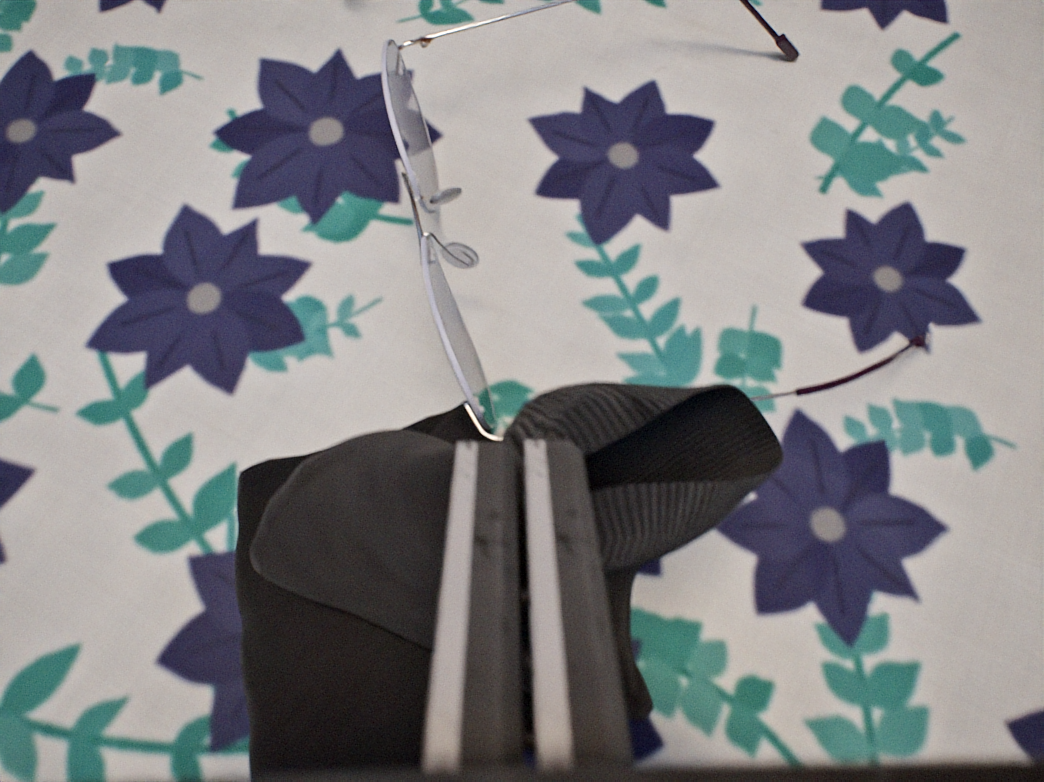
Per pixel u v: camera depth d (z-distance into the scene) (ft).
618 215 0.835
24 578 0.699
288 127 0.874
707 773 0.186
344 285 0.804
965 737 0.656
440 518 0.445
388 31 0.923
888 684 0.670
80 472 0.733
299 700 0.630
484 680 0.252
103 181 0.847
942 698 0.666
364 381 0.766
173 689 0.666
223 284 0.804
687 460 0.629
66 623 0.685
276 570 0.607
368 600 0.572
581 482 0.356
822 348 0.780
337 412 0.755
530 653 0.277
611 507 0.434
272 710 0.622
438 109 0.883
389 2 0.939
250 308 0.794
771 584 0.698
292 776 0.188
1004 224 0.831
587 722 0.237
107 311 0.792
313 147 0.864
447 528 0.444
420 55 0.911
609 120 0.879
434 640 0.578
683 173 0.854
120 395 0.760
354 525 0.519
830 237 0.826
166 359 0.774
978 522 0.719
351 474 0.524
